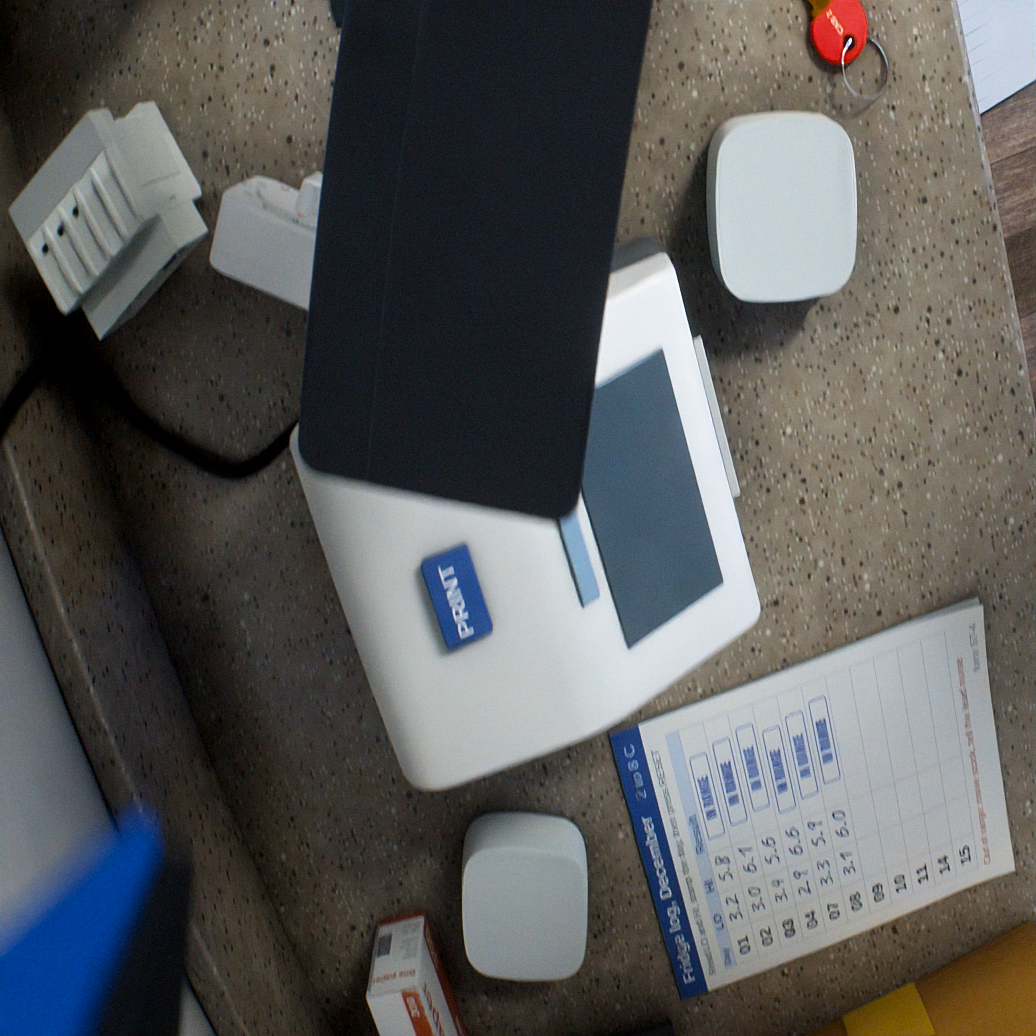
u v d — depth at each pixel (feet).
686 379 1.490
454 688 1.390
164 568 1.646
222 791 1.716
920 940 2.137
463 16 0.599
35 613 1.327
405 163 0.605
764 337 1.857
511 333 0.637
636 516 1.448
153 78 1.526
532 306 0.638
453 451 0.640
